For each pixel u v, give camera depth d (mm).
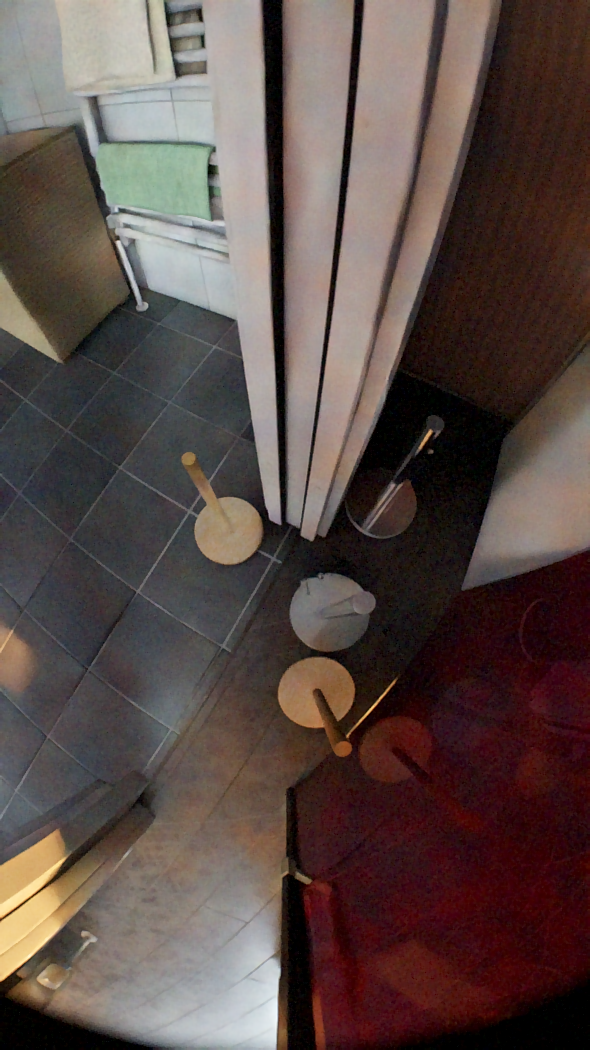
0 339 1047
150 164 576
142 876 331
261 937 245
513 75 305
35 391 932
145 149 564
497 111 359
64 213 742
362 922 100
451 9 81
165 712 552
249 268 236
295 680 581
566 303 525
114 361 981
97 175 811
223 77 134
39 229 701
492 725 248
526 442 687
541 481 547
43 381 950
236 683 590
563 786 119
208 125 585
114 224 825
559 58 250
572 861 59
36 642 601
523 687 256
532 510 535
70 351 968
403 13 82
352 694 564
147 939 207
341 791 347
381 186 151
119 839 307
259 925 270
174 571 702
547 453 566
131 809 408
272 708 565
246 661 613
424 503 774
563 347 591
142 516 760
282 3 101
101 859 240
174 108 575
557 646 259
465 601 583
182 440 855
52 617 633
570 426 513
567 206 406
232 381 941
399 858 161
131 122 635
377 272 192
